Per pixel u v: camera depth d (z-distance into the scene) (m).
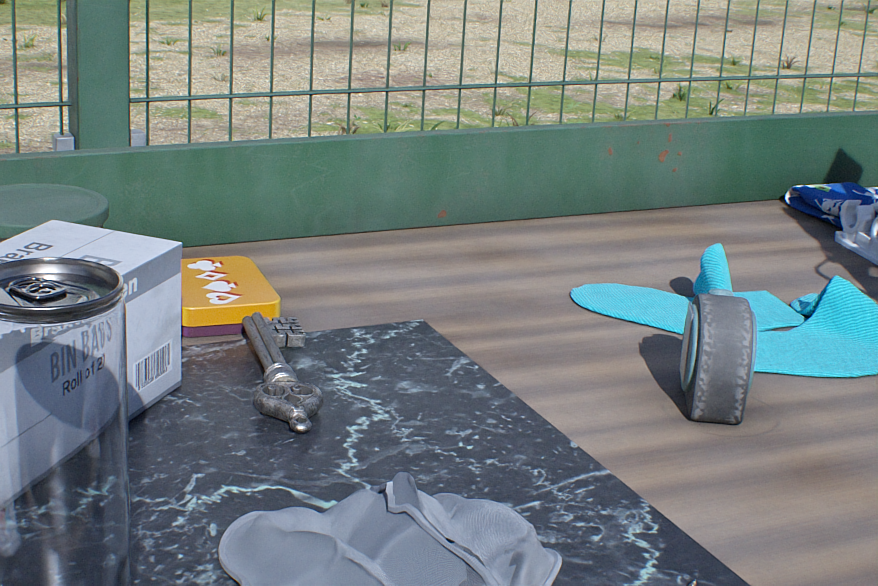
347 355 0.920
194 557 0.672
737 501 0.760
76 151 1.056
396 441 0.804
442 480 0.762
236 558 0.659
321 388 0.868
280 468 0.765
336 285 1.049
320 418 0.827
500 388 0.883
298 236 1.148
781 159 1.330
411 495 0.636
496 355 0.937
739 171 1.314
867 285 1.119
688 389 0.861
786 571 0.692
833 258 1.181
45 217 0.897
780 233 1.241
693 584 0.668
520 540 0.648
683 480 0.780
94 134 1.604
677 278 1.108
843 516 0.749
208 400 0.842
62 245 0.811
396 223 1.181
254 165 1.112
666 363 0.940
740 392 0.840
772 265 1.153
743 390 0.840
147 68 1.633
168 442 0.786
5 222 0.877
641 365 0.935
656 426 0.845
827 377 0.932
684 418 0.858
